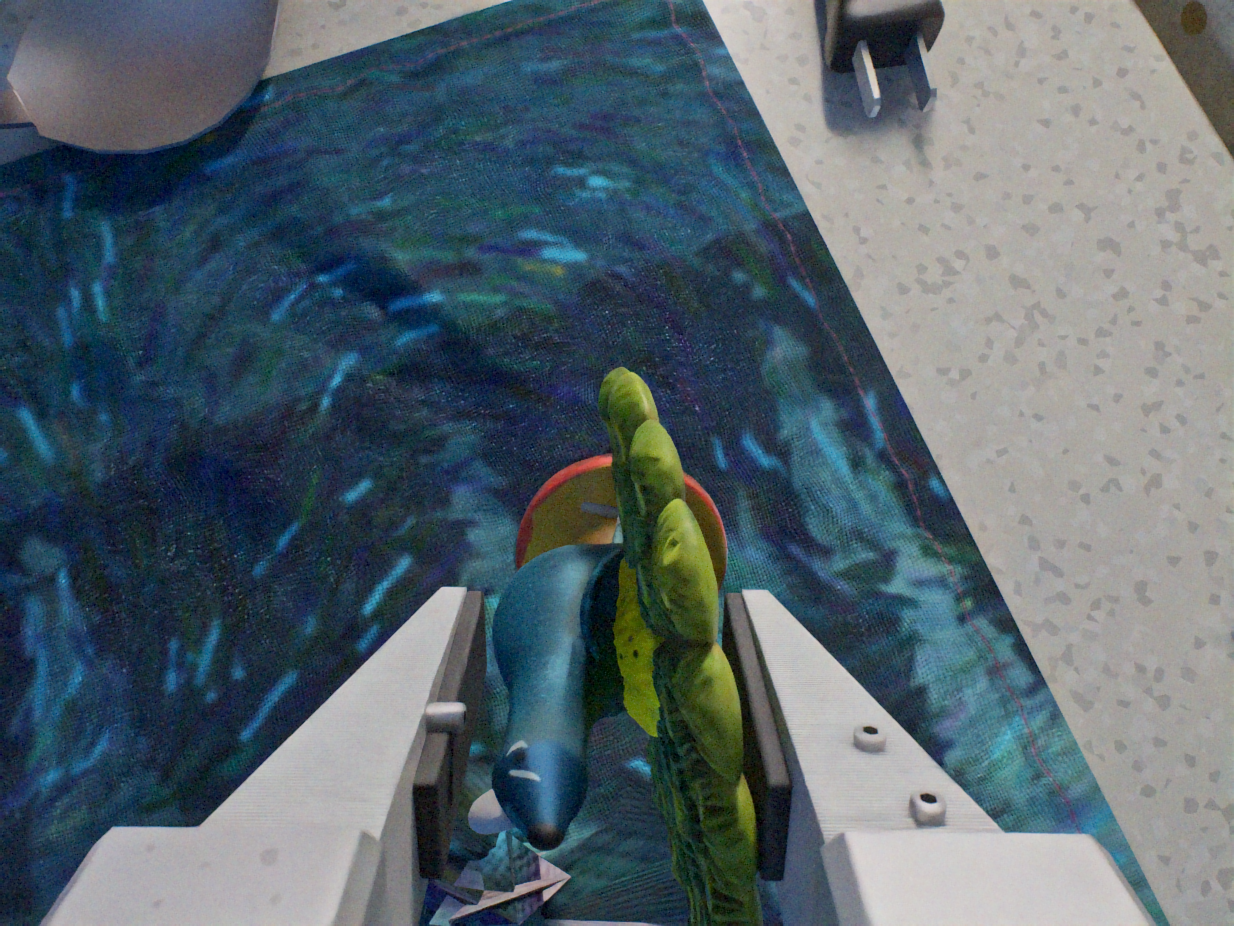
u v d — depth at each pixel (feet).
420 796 0.256
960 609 0.636
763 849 0.264
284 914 0.186
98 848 0.201
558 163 0.714
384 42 0.738
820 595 0.637
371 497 0.648
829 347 0.681
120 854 0.200
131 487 0.647
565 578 0.372
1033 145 0.728
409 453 0.656
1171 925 0.593
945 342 0.687
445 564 0.638
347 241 0.695
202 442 0.656
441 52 0.736
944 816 0.225
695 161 0.717
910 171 0.721
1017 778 0.610
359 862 0.200
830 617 0.633
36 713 0.610
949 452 0.667
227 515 0.643
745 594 0.348
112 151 0.680
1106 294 0.699
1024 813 0.605
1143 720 0.624
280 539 0.640
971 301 0.695
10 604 0.626
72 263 0.687
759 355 0.679
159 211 0.699
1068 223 0.712
